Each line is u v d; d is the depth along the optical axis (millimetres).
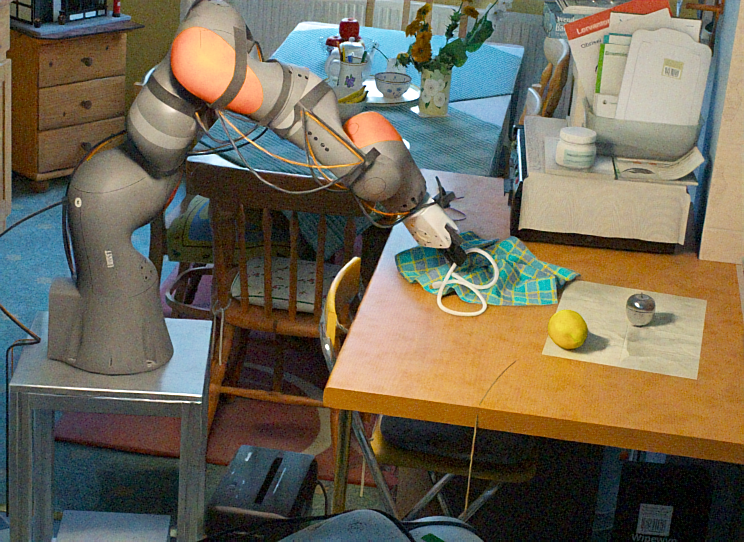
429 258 3629
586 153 3766
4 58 5922
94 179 3375
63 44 6409
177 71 3143
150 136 3284
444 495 3837
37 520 3925
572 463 3966
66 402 3439
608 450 4929
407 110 5276
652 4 3951
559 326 3277
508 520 4046
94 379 3470
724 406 3125
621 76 3958
